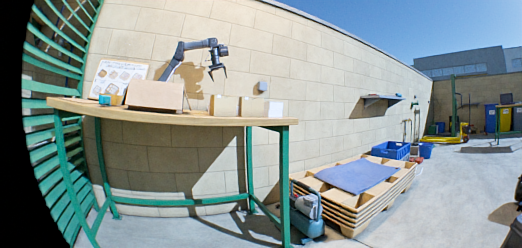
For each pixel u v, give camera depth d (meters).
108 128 0.631
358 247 0.788
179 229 0.722
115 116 0.362
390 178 1.360
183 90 0.627
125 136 0.722
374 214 1.006
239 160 1.272
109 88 0.606
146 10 0.851
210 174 1.105
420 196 1.327
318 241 0.883
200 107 1.127
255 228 0.982
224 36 1.276
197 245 0.638
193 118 0.574
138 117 0.429
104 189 0.483
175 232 0.673
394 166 1.611
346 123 2.127
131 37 0.786
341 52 2.170
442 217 0.877
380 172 1.466
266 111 0.896
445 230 0.709
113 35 0.677
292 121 0.863
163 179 0.860
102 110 0.323
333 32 2.108
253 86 1.416
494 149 1.998
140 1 0.806
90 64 0.541
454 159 2.158
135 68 0.793
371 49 2.672
